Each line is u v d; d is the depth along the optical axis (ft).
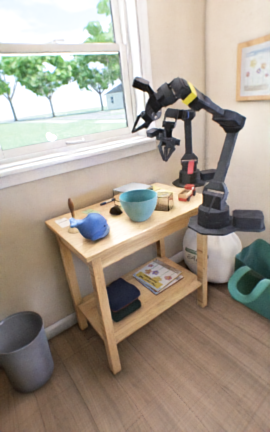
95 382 4.245
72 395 4.086
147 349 4.714
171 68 5.174
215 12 5.146
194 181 5.210
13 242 4.260
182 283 5.259
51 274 4.839
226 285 6.004
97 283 3.570
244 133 5.488
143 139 5.119
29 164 4.021
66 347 4.943
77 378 4.341
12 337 4.504
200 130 6.154
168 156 3.968
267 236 5.830
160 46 4.885
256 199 5.760
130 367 4.428
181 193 4.577
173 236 6.646
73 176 4.560
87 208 4.747
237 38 4.955
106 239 3.589
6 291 4.415
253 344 4.543
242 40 4.894
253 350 4.438
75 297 4.954
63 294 5.121
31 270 4.582
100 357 4.672
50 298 4.970
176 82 2.557
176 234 6.695
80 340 5.058
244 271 4.691
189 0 4.988
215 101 5.796
